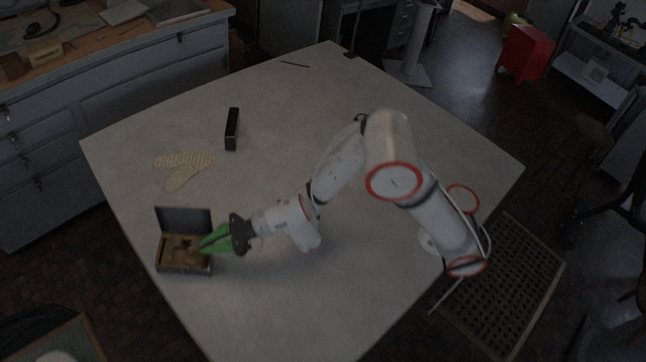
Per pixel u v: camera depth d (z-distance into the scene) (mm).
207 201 1188
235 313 945
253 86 1659
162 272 988
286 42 3087
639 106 2380
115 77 1567
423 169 736
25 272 1618
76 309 1556
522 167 1511
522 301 1895
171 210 977
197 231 1044
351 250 1129
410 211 817
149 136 1362
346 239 1155
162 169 1257
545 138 3075
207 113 1493
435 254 1145
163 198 1172
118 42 1445
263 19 3176
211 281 999
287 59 1860
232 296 978
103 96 1573
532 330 1779
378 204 1268
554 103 3591
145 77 1691
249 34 3598
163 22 1567
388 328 967
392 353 1657
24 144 1372
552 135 3133
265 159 1350
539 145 2981
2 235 1513
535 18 4475
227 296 976
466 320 1807
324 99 1650
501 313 1847
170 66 1761
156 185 1204
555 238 2262
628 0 3425
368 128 783
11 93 1177
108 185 1174
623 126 2565
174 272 989
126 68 1583
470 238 905
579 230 2338
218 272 1022
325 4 2772
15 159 1380
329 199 1031
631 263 2167
